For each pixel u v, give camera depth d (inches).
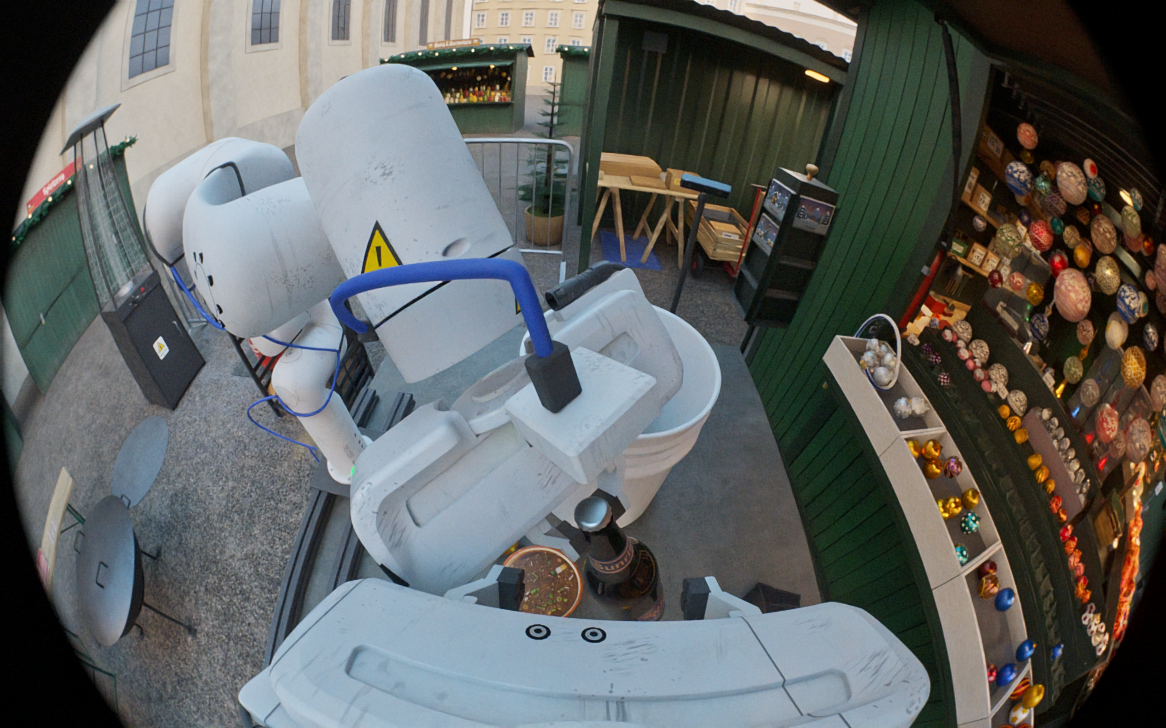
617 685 2.88
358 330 5.36
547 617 4.15
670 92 113.41
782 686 2.62
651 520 28.41
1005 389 26.56
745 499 30.40
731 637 3.61
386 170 4.16
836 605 3.84
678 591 23.94
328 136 3.76
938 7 10.50
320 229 5.48
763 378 74.28
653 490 24.09
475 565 5.86
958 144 19.89
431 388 36.12
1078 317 11.30
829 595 42.72
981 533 20.02
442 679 2.72
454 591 4.84
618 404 4.01
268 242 4.53
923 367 34.64
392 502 4.94
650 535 27.40
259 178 7.04
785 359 66.14
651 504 29.53
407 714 2.00
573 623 4.04
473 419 5.81
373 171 4.10
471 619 3.84
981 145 33.08
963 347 32.78
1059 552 10.53
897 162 34.26
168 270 7.97
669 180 109.82
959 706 8.59
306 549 20.03
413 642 3.13
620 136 126.33
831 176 49.48
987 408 26.41
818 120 116.11
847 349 36.82
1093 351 37.27
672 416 27.61
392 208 4.32
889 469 28.17
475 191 5.16
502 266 3.22
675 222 151.43
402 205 4.37
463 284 4.93
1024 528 16.01
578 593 21.81
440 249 4.71
